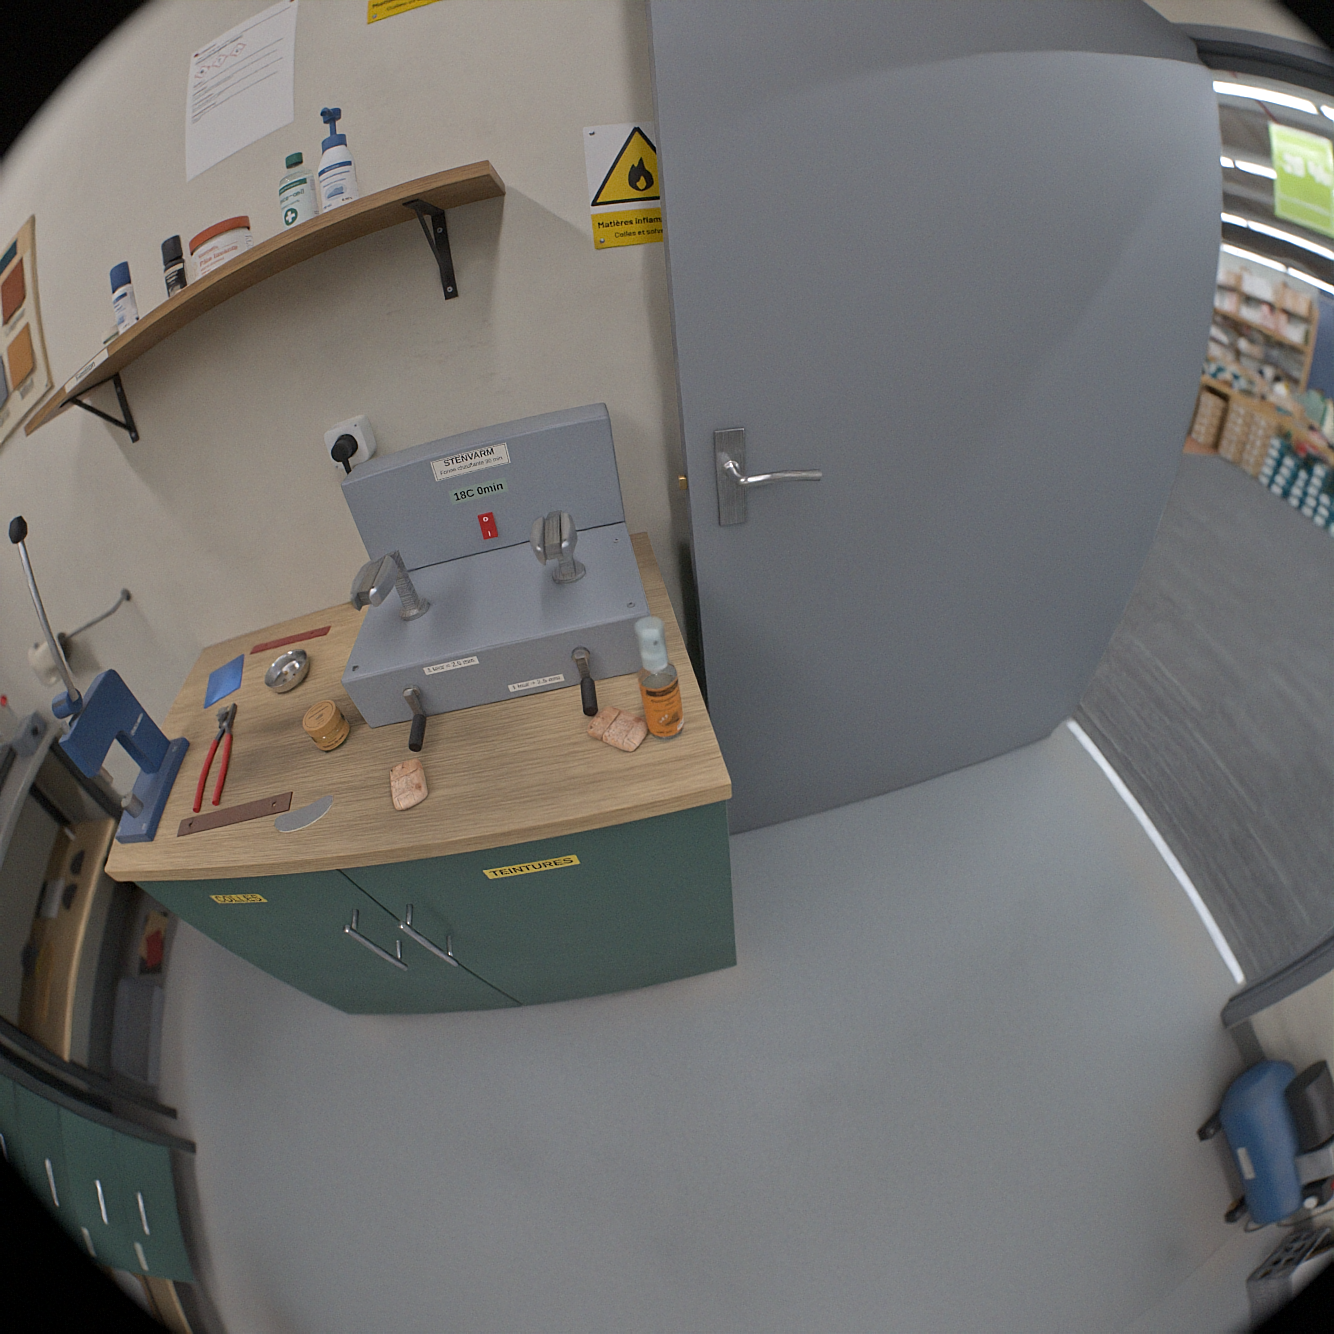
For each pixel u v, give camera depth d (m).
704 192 0.483
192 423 0.547
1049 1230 0.510
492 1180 0.727
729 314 0.598
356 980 0.777
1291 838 1.062
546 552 0.539
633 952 0.873
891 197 0.512
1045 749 1.540
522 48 0.362
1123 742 1.515
